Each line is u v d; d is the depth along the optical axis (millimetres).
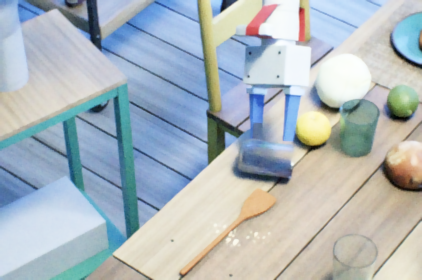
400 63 2355
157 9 3722
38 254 2625
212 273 1952
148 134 3281
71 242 2665
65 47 2442
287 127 2038
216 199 2080
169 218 2047
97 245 2734
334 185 2103
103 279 1945
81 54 2424
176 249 1992
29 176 3161
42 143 3271
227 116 2670
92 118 3335
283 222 2037
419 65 2350
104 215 2871
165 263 1969
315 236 2020
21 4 3750
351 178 2116
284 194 2088
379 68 2344
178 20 3678
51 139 3270
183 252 1987
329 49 2851
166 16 3694
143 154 3233
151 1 3244
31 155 3223
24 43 2453
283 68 2020
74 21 3157
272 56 2044
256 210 2047
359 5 3726
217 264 1966
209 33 2534
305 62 2047
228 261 1971
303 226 2029
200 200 2079
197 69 3495
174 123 3315
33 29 2489
